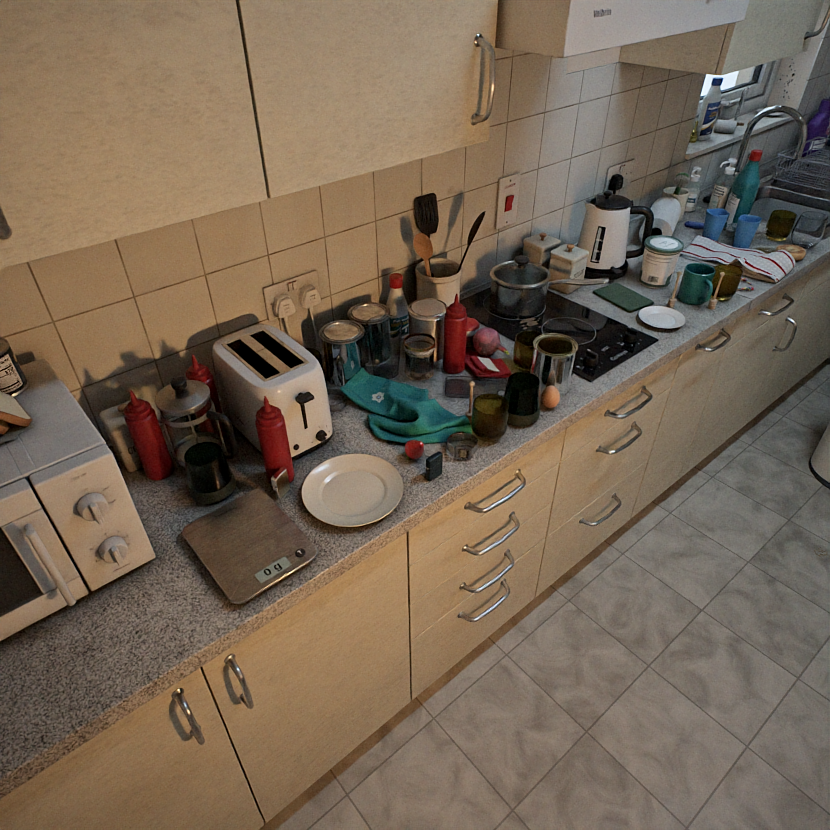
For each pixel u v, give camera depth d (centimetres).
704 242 208.5
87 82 76.4
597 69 180.9
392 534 117.3
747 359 216.0
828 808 161.3
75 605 104.1
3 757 85.6
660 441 198.6
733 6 130.5
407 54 102.8
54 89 74.7
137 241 119.9
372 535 114.9
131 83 79.4
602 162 203.7
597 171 204.3
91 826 104.5
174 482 126.6
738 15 133.2
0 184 75.7
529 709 181.2
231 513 117.3
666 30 120.1
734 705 181.8
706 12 125.5
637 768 168.7
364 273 160.4
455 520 135.8
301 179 101.1
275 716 125.9
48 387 107.3
